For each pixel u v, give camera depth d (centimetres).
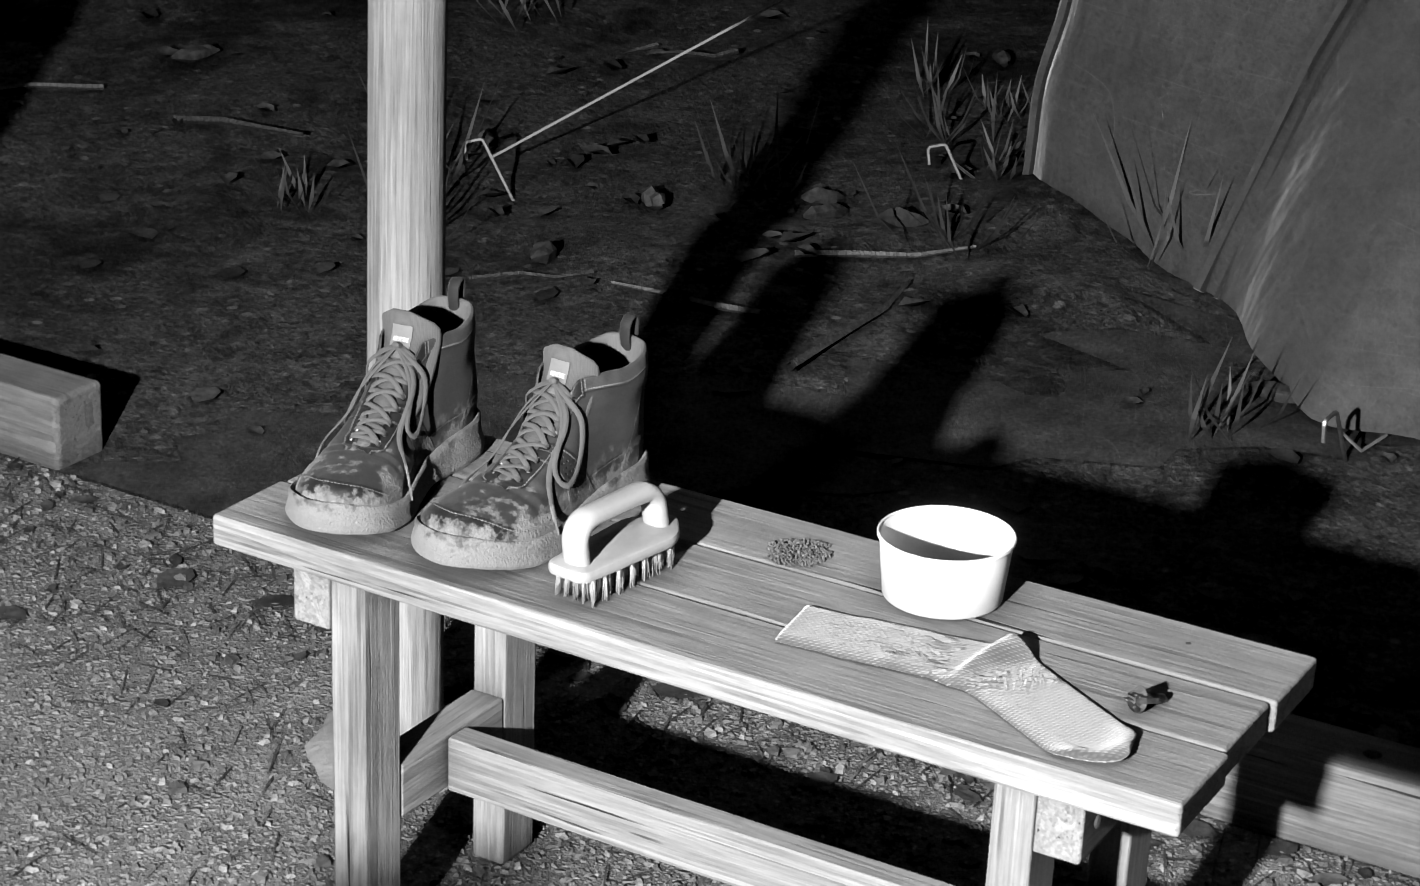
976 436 420.7
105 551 376.6
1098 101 505.7
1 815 311.1
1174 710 247.4
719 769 328.9
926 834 316.9
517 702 301.8
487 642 298.2
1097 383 440.0
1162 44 494.9
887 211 504.0
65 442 400.7
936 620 262.4
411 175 301.9
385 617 276.4
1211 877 310.3
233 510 278.5
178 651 349.7
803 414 427.6
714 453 413.5
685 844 278.8
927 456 414.7
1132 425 423.5
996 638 259.4
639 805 280.3
